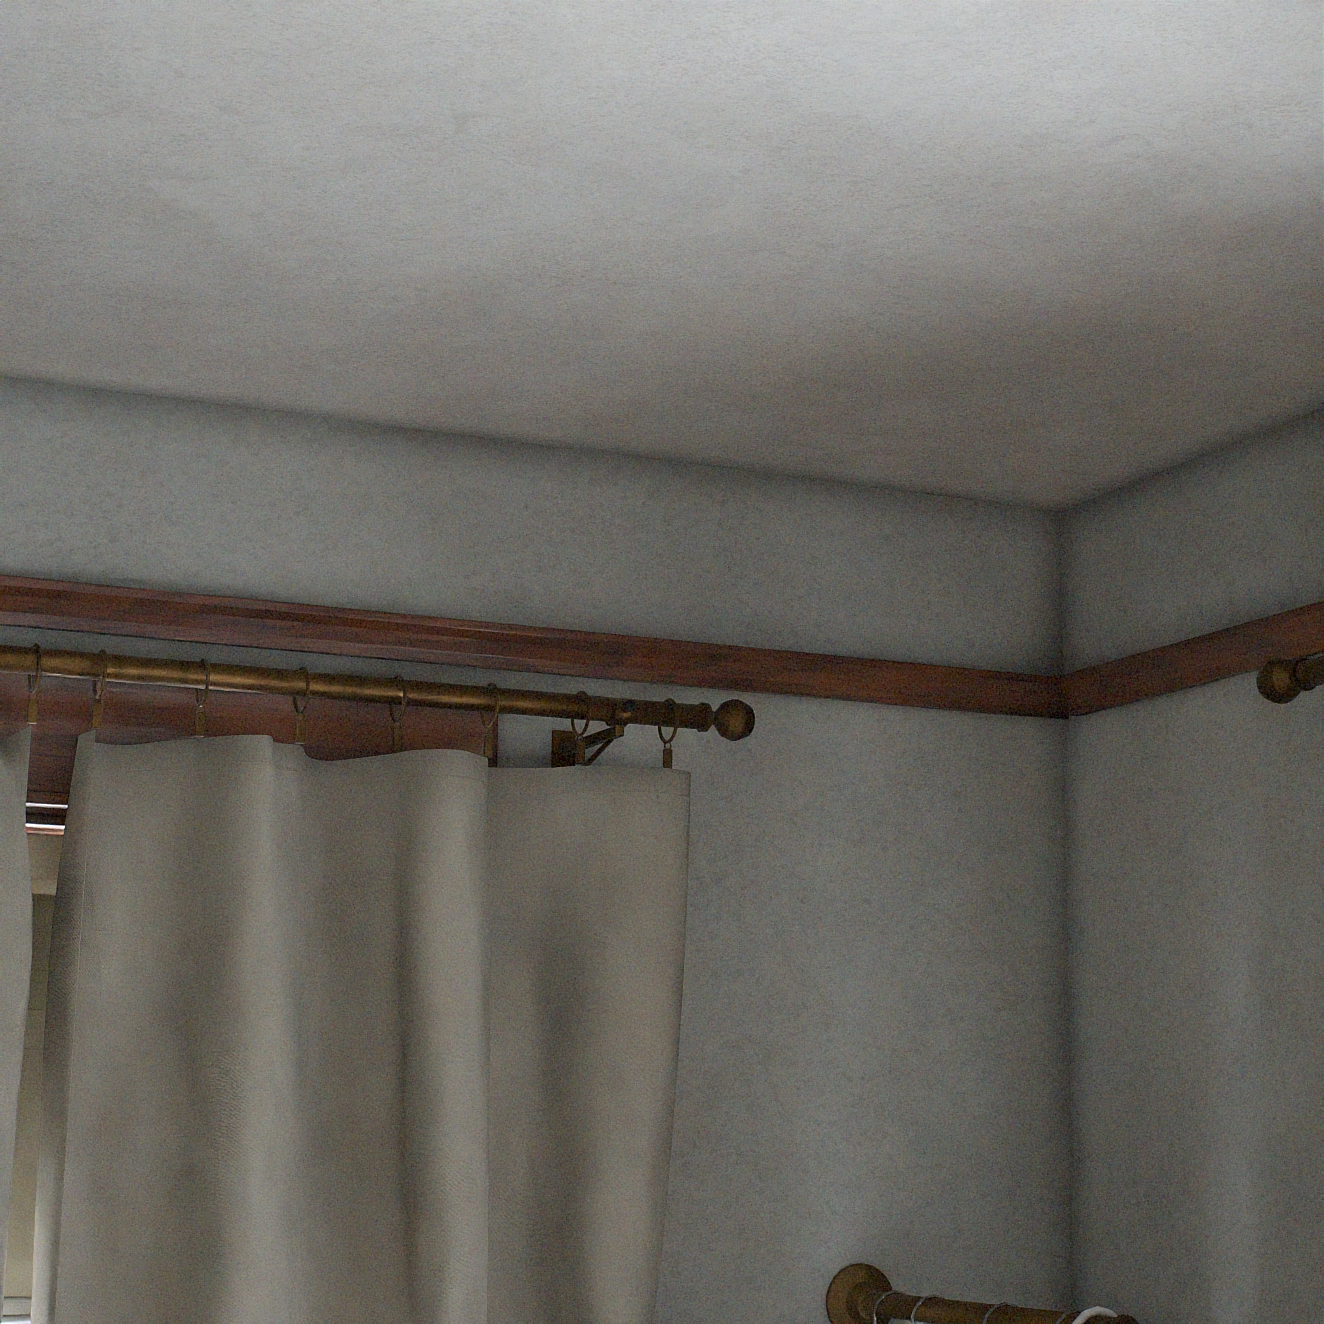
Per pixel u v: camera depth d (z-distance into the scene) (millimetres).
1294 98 1827
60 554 2522
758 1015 2750
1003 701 2924
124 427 2568
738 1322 2684
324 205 2057
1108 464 2807
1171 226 2083
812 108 1855
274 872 2350
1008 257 2160
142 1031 2364
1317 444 2592
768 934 2770
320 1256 2434
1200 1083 2678
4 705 2455
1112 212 2054
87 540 2535
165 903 2394
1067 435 2695
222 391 2568
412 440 2693
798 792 2813
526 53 1766
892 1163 2787
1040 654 2970
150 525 2563
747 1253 2701
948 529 2946
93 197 2043
